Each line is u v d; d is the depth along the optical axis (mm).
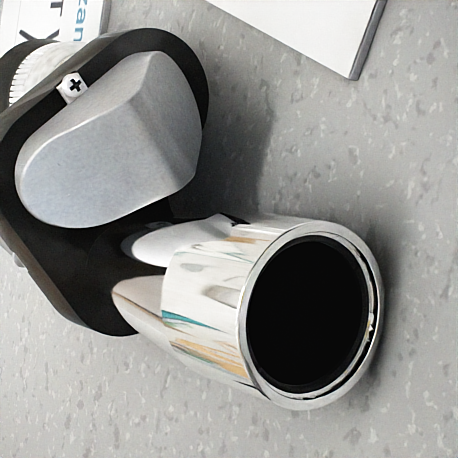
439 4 151
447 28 149
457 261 144
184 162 174
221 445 184
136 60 181
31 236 180
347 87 165
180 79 189
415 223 151
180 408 195
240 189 186
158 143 170
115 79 179
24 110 178
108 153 171
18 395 252
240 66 189
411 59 154
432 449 144
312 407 148
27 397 248
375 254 157
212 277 146
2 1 282
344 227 148
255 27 184
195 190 198
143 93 169
